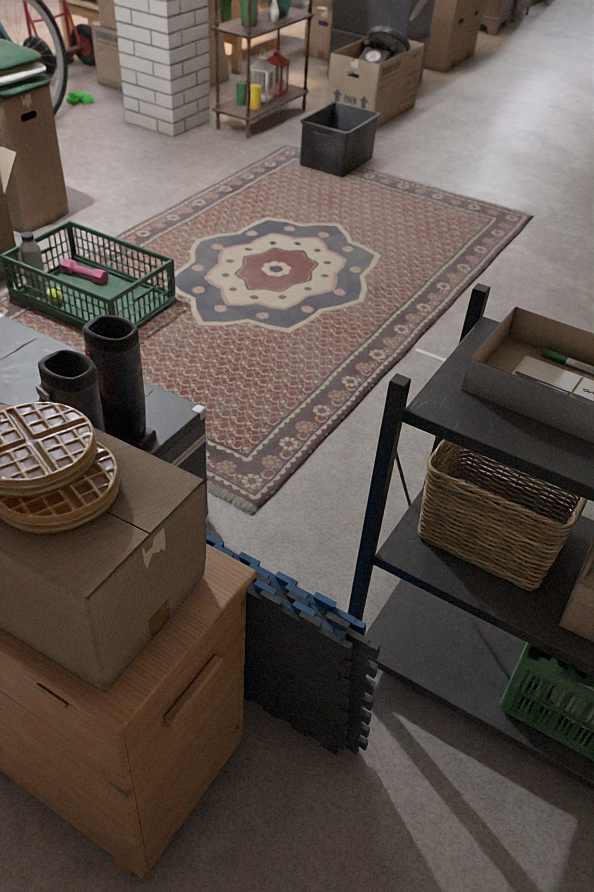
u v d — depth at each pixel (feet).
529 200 13.242
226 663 4.550
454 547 5.171
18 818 5.185
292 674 4.929
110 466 3.547
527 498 5.547
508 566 4.993
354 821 5.290
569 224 12.613
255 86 14.486
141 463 3.746
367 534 5.021
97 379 5.026
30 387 6.388
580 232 12.412
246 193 12.757
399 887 5.004
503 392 4.325
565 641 4.775
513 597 5.004
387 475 4.622
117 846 4.711
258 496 7.521
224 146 14.271
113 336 5.510
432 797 5.445
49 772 4.599
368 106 15.071
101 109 15.280
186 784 4.813
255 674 5.355
